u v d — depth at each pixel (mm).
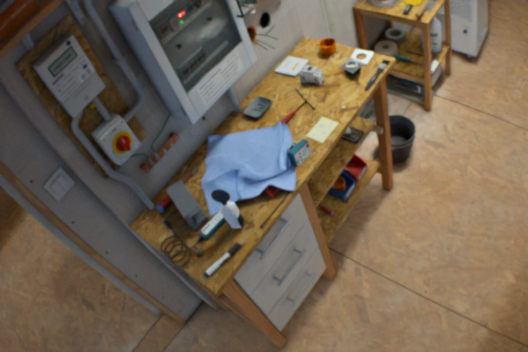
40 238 2741
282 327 1719
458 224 1945
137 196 1385
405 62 2367
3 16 695
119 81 1163
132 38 1087
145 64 1172
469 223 1928
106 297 2278
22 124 1049
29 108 960
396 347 1689
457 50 2574
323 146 1367
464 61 2603
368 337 1757
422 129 2362
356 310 1852
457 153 2192
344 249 2060
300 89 1567
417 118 2422
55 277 2479
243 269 1290
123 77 1168
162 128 1355
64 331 2204
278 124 1452
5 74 861
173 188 1332
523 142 2088
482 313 1640
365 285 1913
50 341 2182
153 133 1342
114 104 1167
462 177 2094
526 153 2040
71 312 2277
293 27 1695
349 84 1511
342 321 1840
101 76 1095
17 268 2634
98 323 2183
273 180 1339
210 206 1348
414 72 2296
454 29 2453
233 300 1336
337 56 1629
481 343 1556
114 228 1478
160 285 1797
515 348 1464
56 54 906
